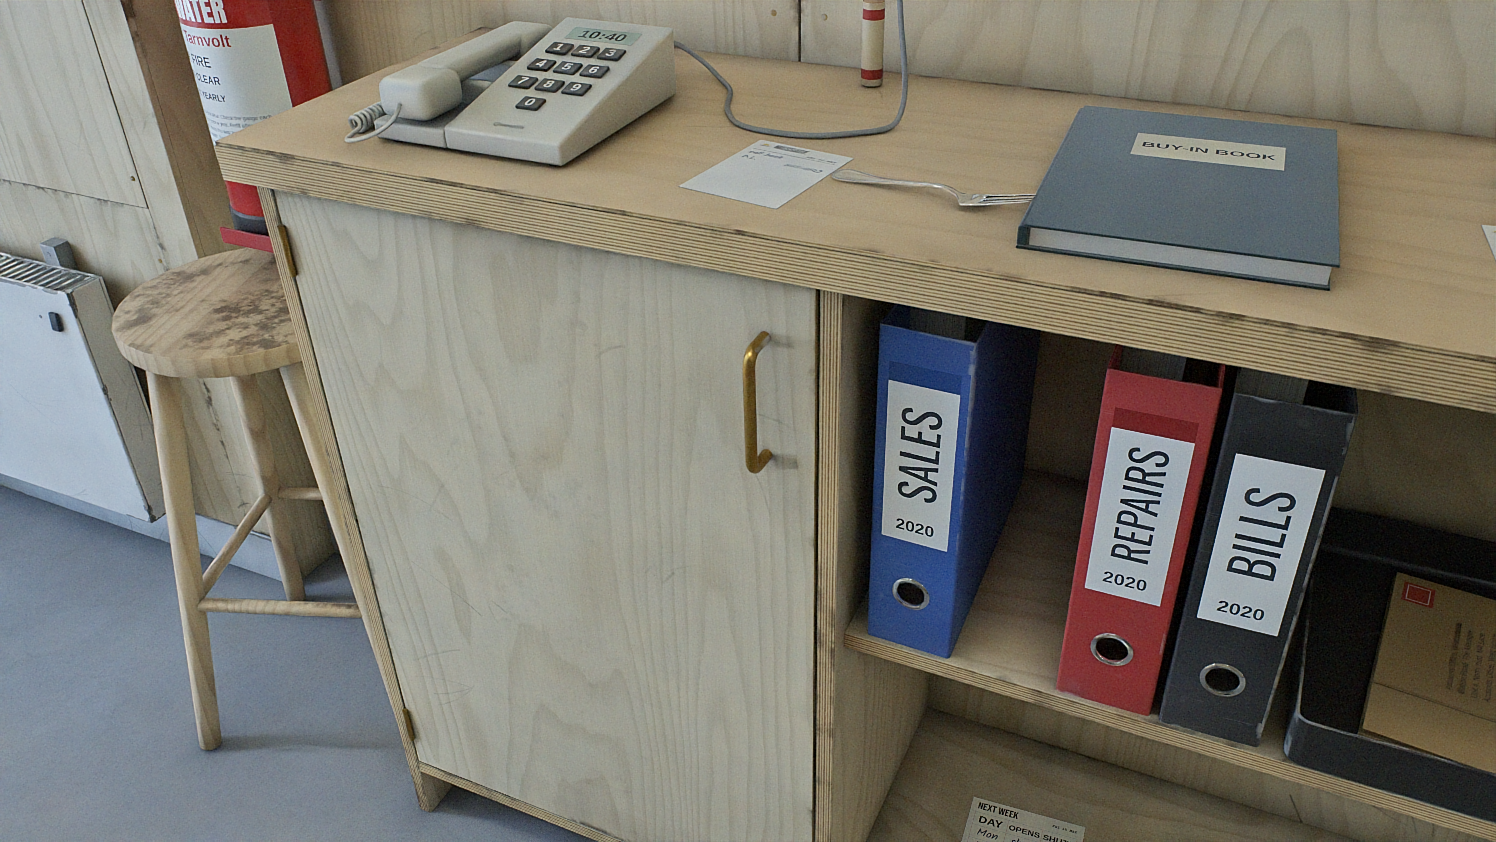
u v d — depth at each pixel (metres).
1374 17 0.974
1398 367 0.711
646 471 1.055
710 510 1.046
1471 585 1.112
